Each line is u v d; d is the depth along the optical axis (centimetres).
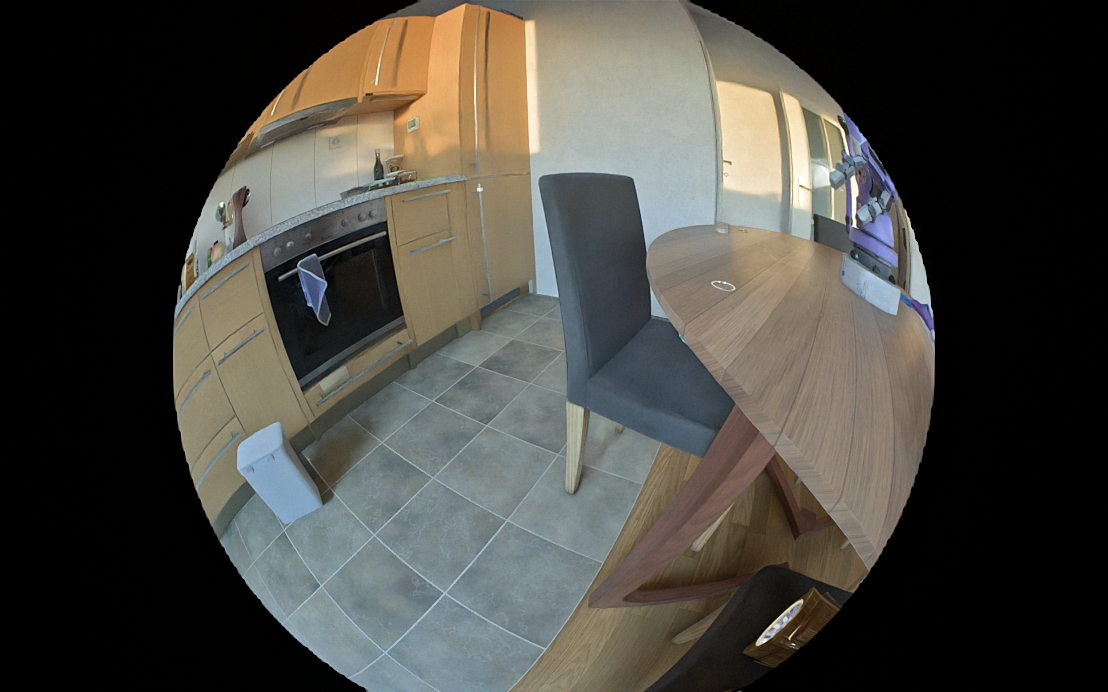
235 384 68.2
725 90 164.3
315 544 70.0
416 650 47.6
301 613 42.1
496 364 160.2
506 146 164.1
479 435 119.3
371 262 123.0
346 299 145.8
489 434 119.8
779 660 10.6
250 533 60.1
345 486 94.1
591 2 92.2
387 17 61.6
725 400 59.2
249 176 72.5
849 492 8.3
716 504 32.9
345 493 91.4
